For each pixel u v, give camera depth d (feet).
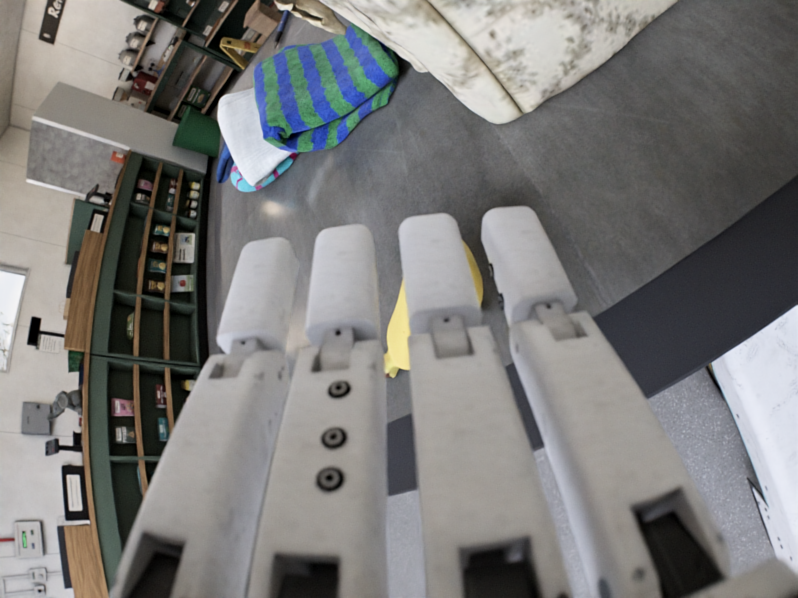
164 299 7.144
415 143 0.733
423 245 0.250
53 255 9.795
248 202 1.262
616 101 0.455
